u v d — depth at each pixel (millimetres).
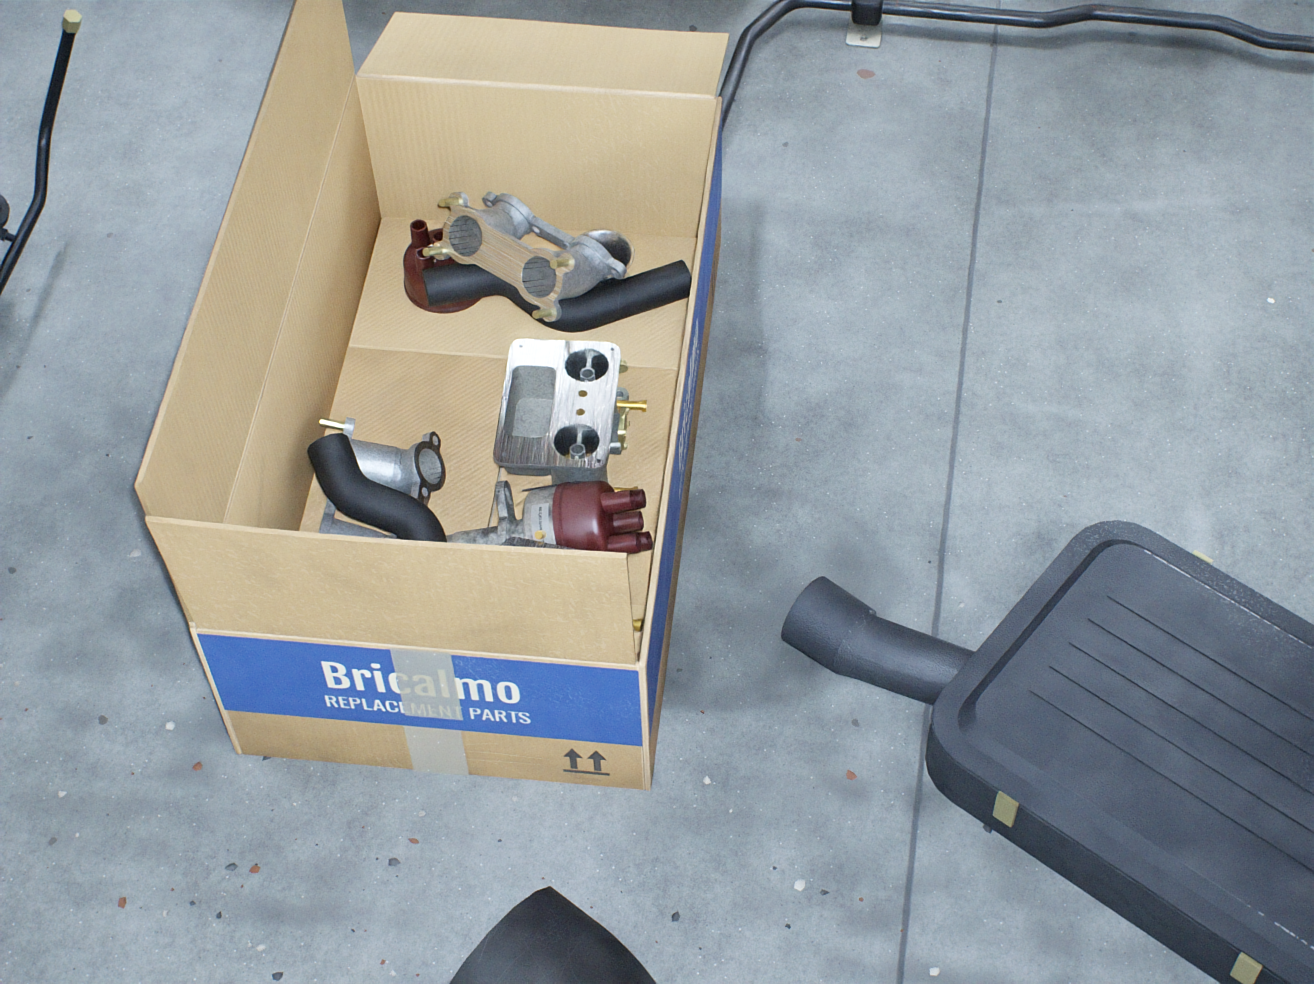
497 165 2074
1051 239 2125
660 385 2014
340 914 1694
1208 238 2121
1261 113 2228
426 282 2002
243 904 1701
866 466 1956
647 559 1892
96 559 1911
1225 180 2170
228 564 1522
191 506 1595
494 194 2059
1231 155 2191
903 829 1729
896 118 2236
